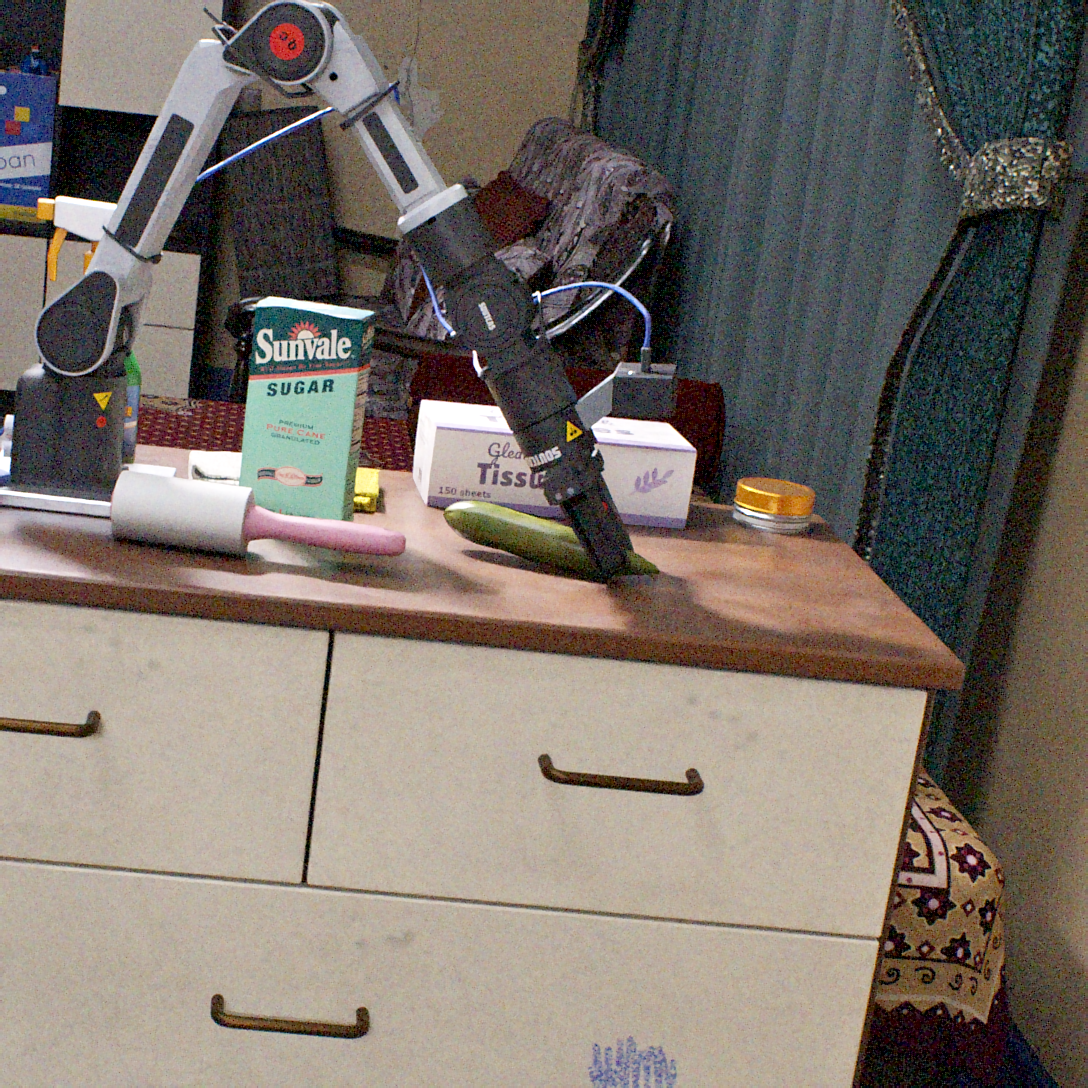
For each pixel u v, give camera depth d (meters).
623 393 1.638
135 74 5.319
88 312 1.694
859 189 3.119
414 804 1.602
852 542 2.965
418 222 1.643
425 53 5.785
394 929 1.629
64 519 1.691
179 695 1.574
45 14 5.713
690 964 1.643
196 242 5.495
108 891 1.615
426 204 1.638
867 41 3.169
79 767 1.587
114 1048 1.650
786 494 1.913
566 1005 1.650
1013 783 2.576
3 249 5.427
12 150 5.471
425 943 1.633
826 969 1.647
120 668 1.567
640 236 4.215
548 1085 1.668
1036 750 2.514
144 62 5.311
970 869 2.149
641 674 1.579
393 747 1.589
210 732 1.582
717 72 4.256
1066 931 2.375
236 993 1.640
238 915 1.623
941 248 2.805
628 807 1.607
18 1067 1.652
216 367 6.002
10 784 1.590
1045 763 2.483
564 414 1.661
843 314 3.158
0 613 1.554
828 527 1.965
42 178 5.494
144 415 3.738
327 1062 1.658
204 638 1.563
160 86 5.328
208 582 1.565
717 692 1.584
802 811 1.611
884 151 3.077
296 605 1.553
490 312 1.643
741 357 3.914
